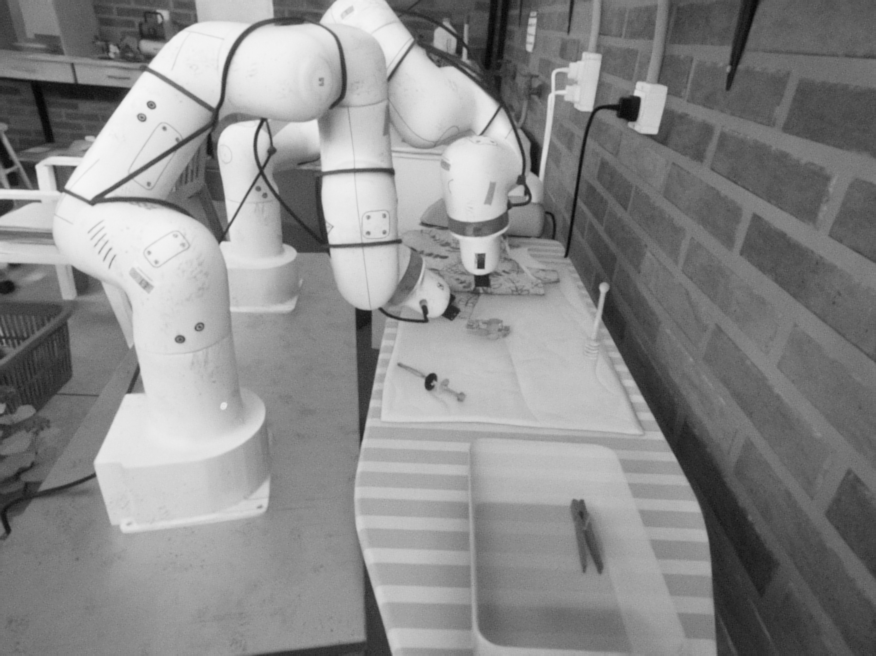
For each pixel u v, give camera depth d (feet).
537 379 2.377
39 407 6.265
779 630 1.872
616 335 3.620
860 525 1.553
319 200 2.041
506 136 2.235
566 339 2.696
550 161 6.012
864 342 1.581
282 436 2.158
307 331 2.873
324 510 1.853
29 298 8.527
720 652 2.220
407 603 1.438
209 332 1.606
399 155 6.261
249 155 2.722
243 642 1.458
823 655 1.674
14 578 1.578
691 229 2.661
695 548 1.657
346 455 2.089
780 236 1.980
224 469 1.737
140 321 1.539
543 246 3.847
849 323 1.640
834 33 1.771
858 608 1.560
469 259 2.331
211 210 9.772
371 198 1.943
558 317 2.897
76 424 6.135
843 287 1.671
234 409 1.790
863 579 1.552
